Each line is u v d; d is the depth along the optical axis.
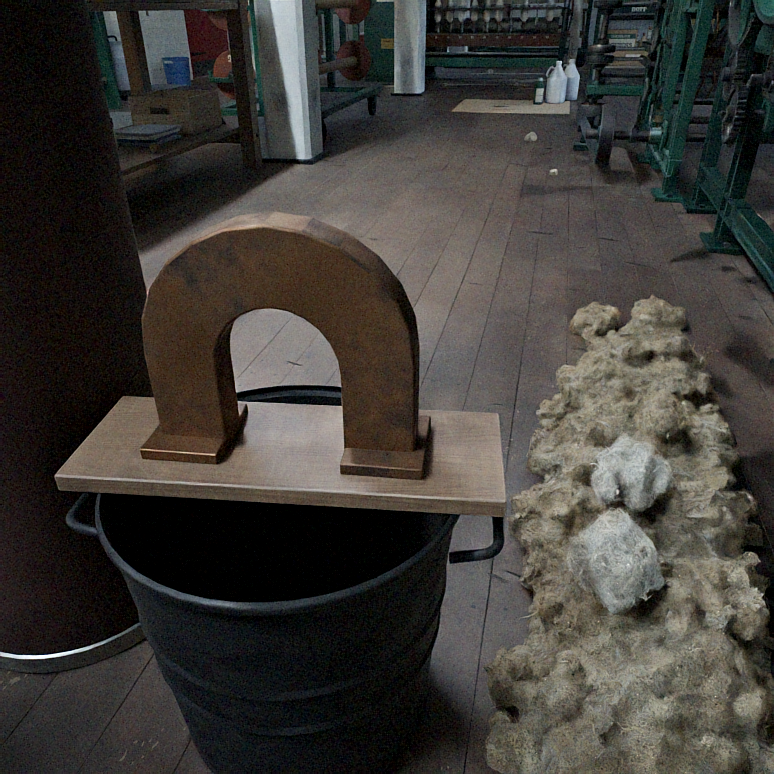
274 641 0.510
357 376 0.558
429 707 0.769
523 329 1.656
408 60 5.770
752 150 2.011
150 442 0.608
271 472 0.587
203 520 0.771
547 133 4.137
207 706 0.592
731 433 1.069
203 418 0.603
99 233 0.650
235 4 2.915
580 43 10.388
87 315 0.656
